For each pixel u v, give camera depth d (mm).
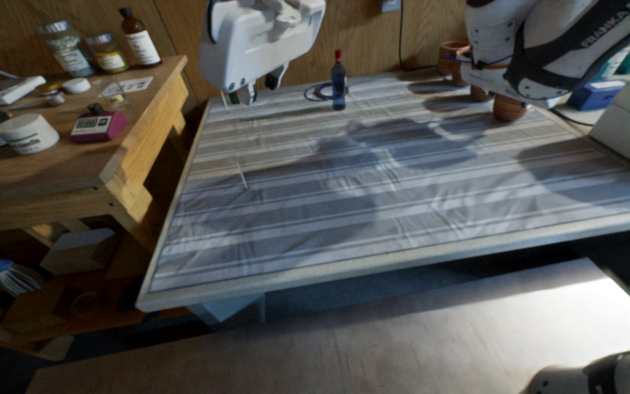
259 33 263
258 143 671
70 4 691
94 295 966
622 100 503
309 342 455
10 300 1274
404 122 680
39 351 977
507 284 495
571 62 317
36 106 611
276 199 521
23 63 768
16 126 432
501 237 416
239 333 476
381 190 513
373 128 673
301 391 407
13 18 695
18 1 673
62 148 460
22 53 751
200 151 668
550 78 341
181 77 824
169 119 701
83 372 453
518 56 358
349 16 796
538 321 447
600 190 465
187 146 874
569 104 668
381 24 823
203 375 434
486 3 368
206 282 405
